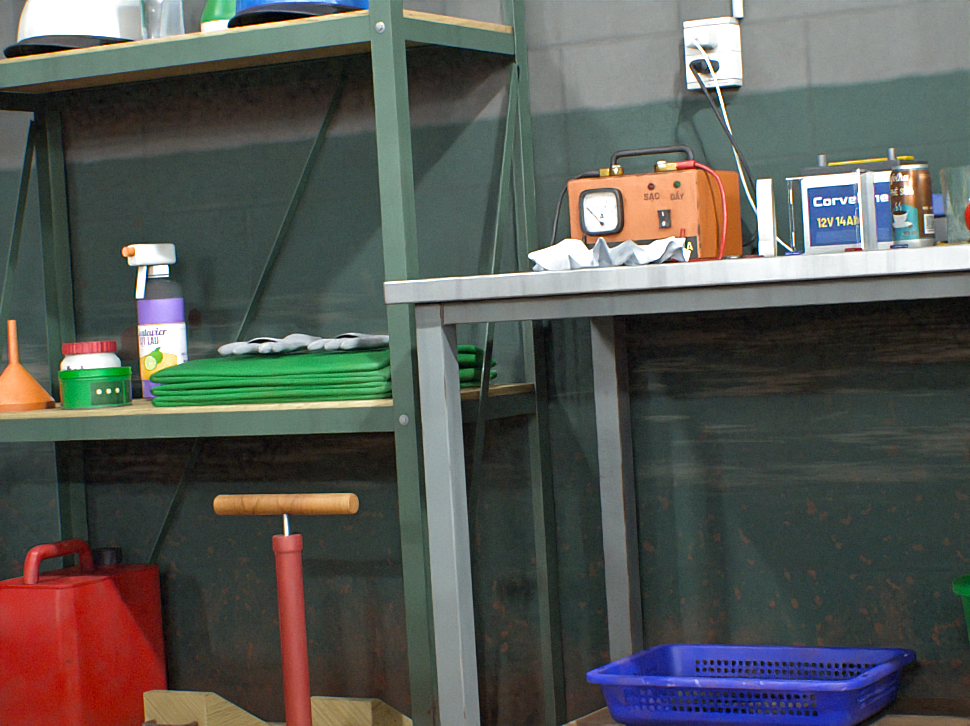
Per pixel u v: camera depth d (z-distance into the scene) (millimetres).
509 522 3598
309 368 3315
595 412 3515
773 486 3381
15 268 3892
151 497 3933
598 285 2823
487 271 3593
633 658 3248
